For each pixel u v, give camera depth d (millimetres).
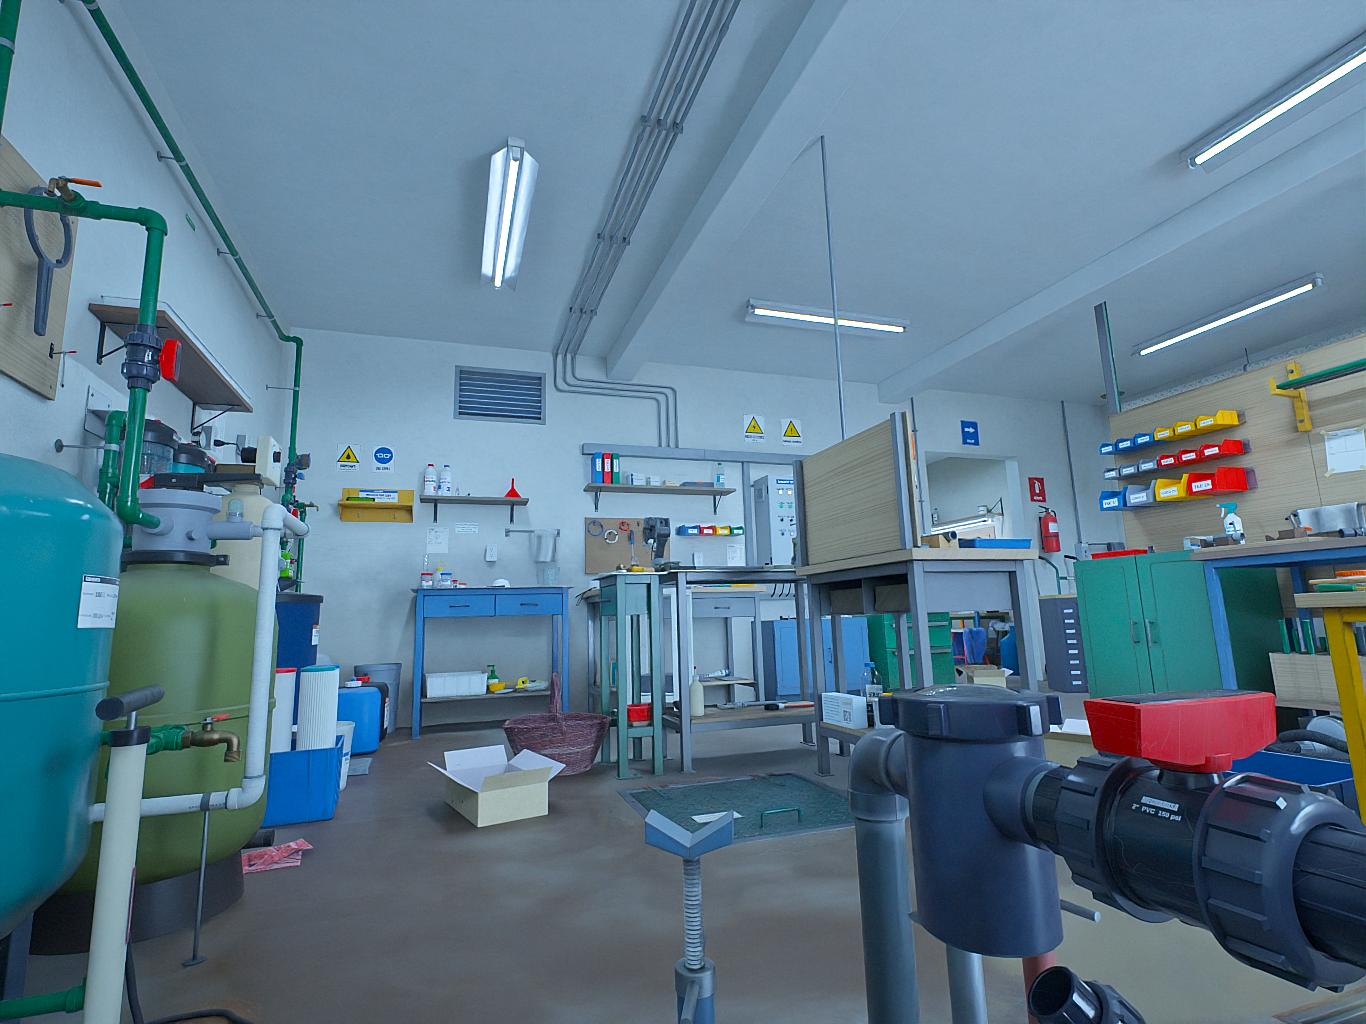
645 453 5243
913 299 4524
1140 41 2513
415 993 1208
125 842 872
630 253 3854
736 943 1358
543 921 1485
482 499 4673
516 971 1274
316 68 2522
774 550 5242
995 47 2520
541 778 2314
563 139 2931
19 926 1074
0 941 1065
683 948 1344
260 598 1481
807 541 2924
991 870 621
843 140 2989
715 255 3561
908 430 2297
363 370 4759
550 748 2868
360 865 1874
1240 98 2812
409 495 4712
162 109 2579
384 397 4773
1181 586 3481
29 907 946
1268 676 3327
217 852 1563
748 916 1479
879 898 804
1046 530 6361
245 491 2809
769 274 4137
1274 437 3506
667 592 4049
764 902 1549
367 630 4490
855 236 3750
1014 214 3587
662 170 3152
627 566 5111
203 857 1381
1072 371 5990
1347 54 2526
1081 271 4169
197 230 2955
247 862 1889
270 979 1272
